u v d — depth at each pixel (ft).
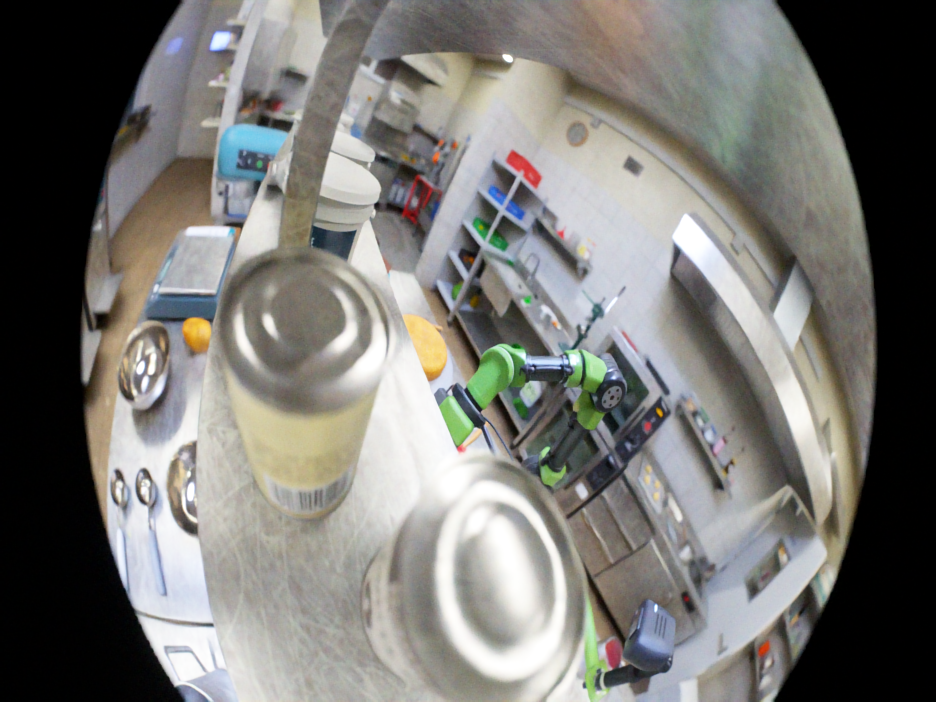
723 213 4.364
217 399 0.394
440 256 10.352
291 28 3.504
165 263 0.992
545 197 9.207
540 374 1.194
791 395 1.860
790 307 2.395
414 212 14.686
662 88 0.288
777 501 2.616
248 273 0.295
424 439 0.808
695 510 4.992
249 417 0.234
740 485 3.903
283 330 0.297
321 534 0.436
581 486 5.927
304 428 0.266
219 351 0.456
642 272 6.659
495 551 0.301
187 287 1.106
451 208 9.151
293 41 4.488
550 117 8.574
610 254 7.436
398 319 1.116
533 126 8.536
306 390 0.276
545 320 7.203
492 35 0.590
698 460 5.151
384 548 0.351
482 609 0.236
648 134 5.986
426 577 0.231
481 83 11.891
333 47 0.288
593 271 7.911
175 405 0.841
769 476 3.072
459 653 0.185
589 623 0.964
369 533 0.515
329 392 0.299
